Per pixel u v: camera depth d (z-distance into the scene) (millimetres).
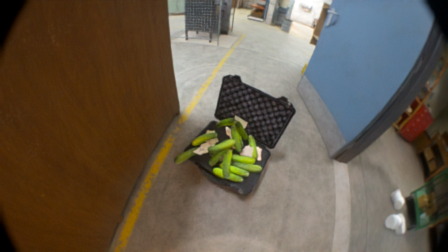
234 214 779
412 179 912
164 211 741
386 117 547
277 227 738
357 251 554
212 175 891
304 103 1463
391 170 1015
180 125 1124
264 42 2586
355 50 659
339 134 952
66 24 142
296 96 1520
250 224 747
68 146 288
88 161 390
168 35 652
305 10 6156
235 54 2001
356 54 661
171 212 745
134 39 446
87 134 371
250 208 807
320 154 1081
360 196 845
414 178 920
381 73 489
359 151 863
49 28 95
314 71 1213
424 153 1024
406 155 1213
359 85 702
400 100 413
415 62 213
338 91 931
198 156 852
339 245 617
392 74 405
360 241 602
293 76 1807
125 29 374
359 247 571
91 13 202
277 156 1039
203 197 825
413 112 1035
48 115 193
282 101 724
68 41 180
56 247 151
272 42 2680
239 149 855
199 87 1426
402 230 454
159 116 877
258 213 790
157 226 680
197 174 908
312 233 703
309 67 1283
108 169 514
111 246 527
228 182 772
